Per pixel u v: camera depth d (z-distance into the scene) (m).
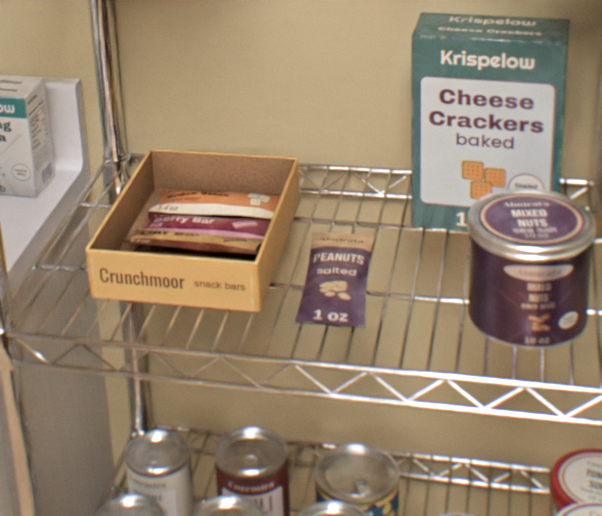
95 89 1.376
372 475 1.303
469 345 1.385
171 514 1.310
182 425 1.522
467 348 1.387
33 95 1.308
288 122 1.335
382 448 1.464
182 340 1.475
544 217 1.017
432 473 1.448
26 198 1.331
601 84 1.177
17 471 1.131
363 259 1.137
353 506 1.213
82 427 1.448
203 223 1.201
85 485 1.465
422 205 1.187
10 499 1.246
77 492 1.439
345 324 1.048
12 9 1.364
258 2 1.292
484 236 0.995
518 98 1.119
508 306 1.001
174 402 1.512
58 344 1.362
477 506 1.463
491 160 1.149
